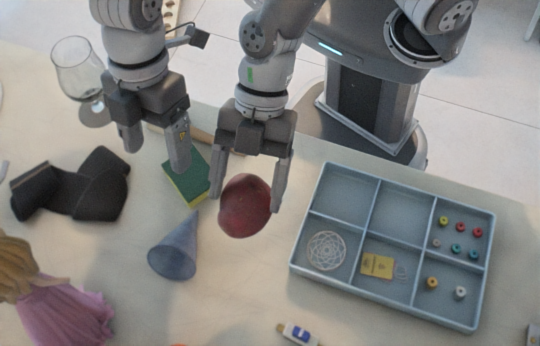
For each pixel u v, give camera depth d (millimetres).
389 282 924
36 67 1144
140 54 724
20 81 1125
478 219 989
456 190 1021
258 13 789
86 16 2290
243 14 2315
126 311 895
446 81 2159
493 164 1973
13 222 969
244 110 808
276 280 927
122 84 746
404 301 911
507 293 924
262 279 927
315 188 987
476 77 2172
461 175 1947
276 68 793
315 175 1030
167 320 889
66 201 985
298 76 2155
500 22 2325
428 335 886
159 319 890
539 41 2266
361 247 940
